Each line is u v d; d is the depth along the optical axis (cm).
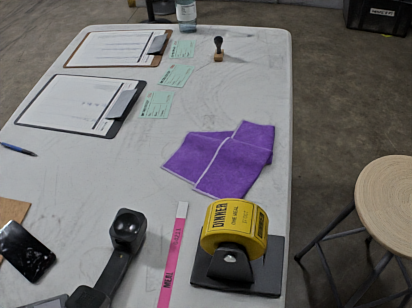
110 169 72.2
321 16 264.4
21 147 79.0
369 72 209.2
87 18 292.6
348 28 248.2
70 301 46.7
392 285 118.4
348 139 171.2
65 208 66.2
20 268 56.5
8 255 58.2
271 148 71.5
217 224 44.8
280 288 51.5
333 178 155.5
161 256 58.1
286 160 70.2
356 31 246.1
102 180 70.3
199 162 71.0
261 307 50.8
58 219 64.5
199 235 60.3
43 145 78.8
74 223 63.7
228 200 46.8
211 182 67.4
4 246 59.4
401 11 220.6
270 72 91.1
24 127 84.0
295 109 189.1
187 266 56.5
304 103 192.1
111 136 78.4
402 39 237.5
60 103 88.6
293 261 130.4
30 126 83.5
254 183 67.0
